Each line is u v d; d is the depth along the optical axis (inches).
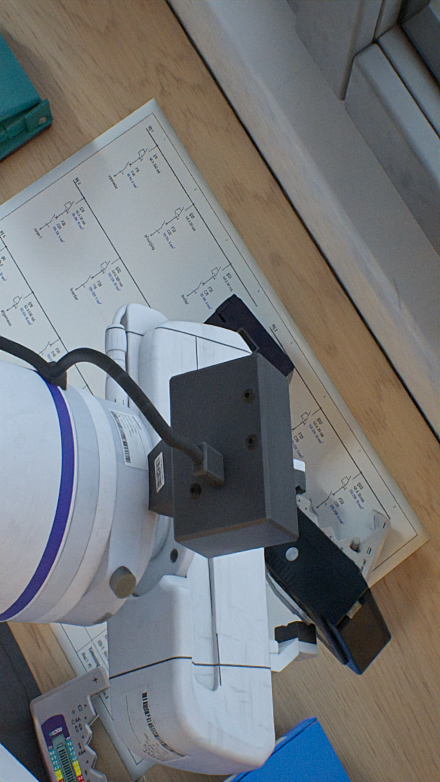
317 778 35.24
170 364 24.74
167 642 22.62
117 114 43.60
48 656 38.96
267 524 19.83
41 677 38.80
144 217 42.65
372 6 30.46
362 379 41.37
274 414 20.72
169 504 21.40
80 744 37.40
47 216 42.60
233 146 43.38
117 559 21.25
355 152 35.62
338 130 35.78
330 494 40.37
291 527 20.50
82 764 37.27
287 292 42.08
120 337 24.68
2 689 38.66
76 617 22.13
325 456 40.67
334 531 40.07
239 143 43.41
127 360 24.81
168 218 42.66
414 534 40.09
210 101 43.79
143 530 21.76
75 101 43.69
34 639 39.08
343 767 38.30
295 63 36.28
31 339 41.49
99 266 42.18
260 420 20.28
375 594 39.61
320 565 25.73
